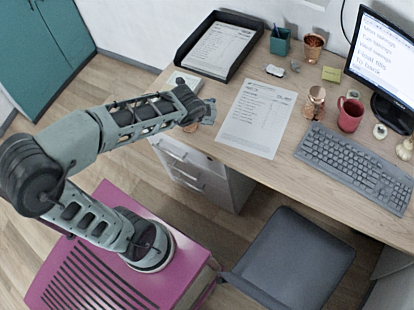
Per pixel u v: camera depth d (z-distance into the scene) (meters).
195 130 1.096
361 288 1.360
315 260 1.071
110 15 1.923
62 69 2.216
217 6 1.369
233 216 1.683
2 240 1.762
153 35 1.869
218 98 1.156
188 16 1.542
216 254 1.591
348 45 1.123
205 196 1.644
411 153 0.920
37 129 2.208
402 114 0.995
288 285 1.039
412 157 0.925
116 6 1.795
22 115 2.324
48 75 2.109
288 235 1.136
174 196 1.788
